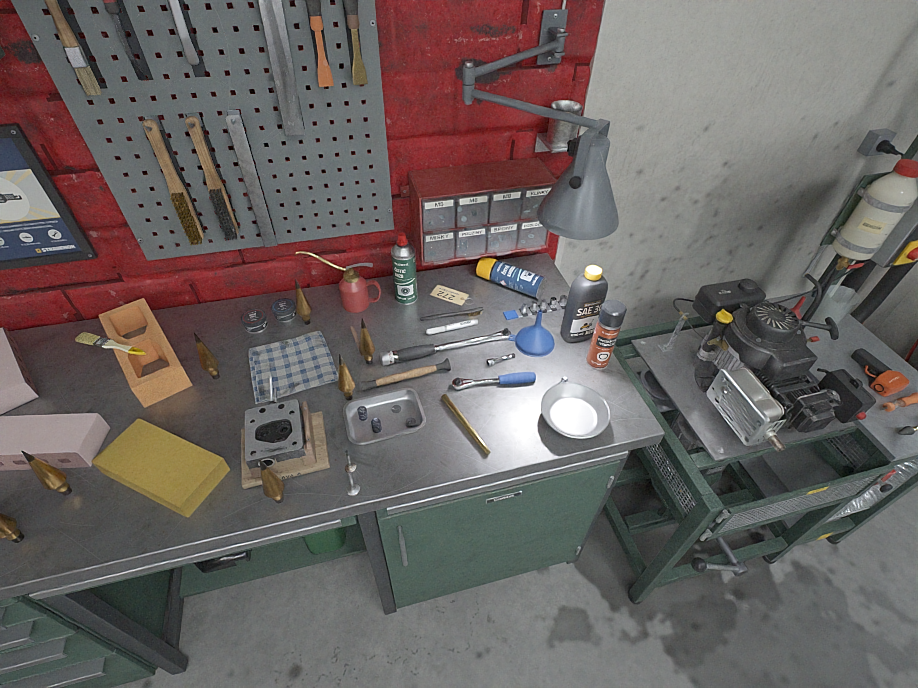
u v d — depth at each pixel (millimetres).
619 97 1298
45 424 1029
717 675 1565
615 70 1245
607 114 1322
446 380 1208
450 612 1674
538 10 1109
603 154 898
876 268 2160
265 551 1663
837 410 1318
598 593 1726
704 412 1382
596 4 1132
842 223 1229
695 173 1538
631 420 1137
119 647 1275
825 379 1336
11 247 1156
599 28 1168
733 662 1590
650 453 1452
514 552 1488
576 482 1255
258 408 996
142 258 1274
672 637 1635
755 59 1323
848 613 1699
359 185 1257
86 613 1113
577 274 1711
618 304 1134
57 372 1199
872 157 1688
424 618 1659
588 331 1286
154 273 1311
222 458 995
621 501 1964
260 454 923
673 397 1416
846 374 1312
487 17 1094
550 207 975
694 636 1639
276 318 1335
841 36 1342
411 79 1147
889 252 1204
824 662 1596
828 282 1305
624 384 1211
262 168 1165
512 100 941
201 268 1342
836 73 1419
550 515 1361
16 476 1009
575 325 1255
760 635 1646
